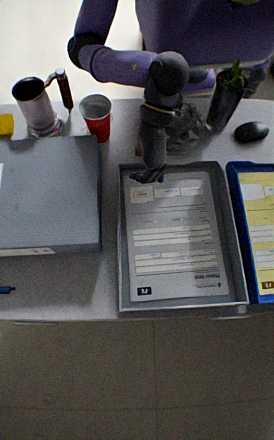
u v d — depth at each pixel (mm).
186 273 566
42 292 554
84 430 1118
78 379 1204
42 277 566
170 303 544
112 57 503
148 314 541
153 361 1240
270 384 1197
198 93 997
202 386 1198
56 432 1110
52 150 599
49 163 586
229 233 579
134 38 2105
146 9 678
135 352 1255
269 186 647
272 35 693
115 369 1224
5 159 589
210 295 550
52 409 1149
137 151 661
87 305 546
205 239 595
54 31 2143
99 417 1142
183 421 1139
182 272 566
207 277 563
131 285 555
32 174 575
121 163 675
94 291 557
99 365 1230
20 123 721
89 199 554
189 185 645
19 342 1259
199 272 567
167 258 577
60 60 1997
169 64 411
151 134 474
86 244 524
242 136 696
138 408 1160
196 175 656
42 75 1934
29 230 527
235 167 668
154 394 1184
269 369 1224
